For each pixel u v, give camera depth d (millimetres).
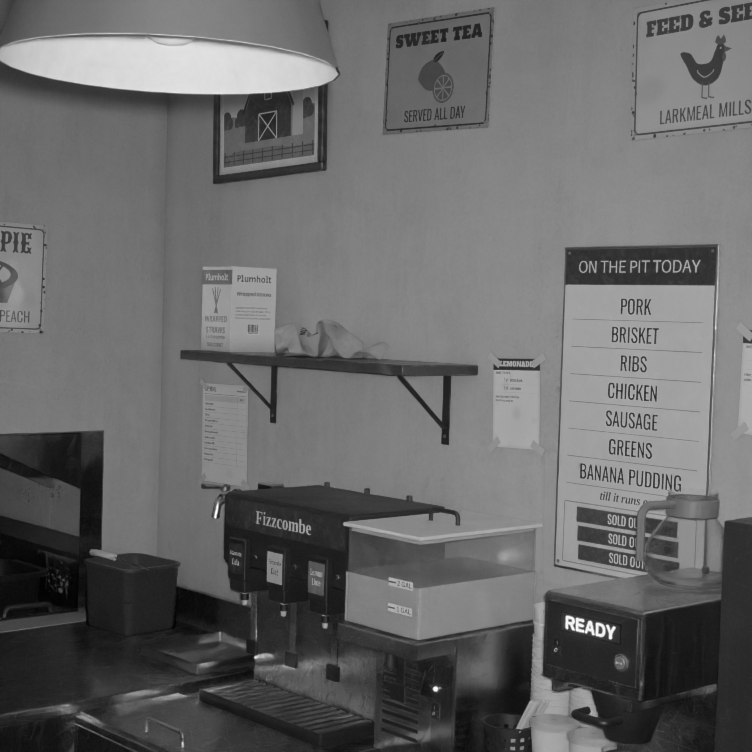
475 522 2981
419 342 3399
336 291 3627
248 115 3883
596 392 2989
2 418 3893
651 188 2888
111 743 3134
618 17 2948
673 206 2848
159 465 4239
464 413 3288
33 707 3198
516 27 3161
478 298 3253
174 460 4180
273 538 3283
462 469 3294
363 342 3550
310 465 3709
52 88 3940
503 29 3190
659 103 2868
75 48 1158
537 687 2891
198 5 964
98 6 963
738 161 2734
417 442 3407
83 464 4190
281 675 3434
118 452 4145
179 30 956
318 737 3066
